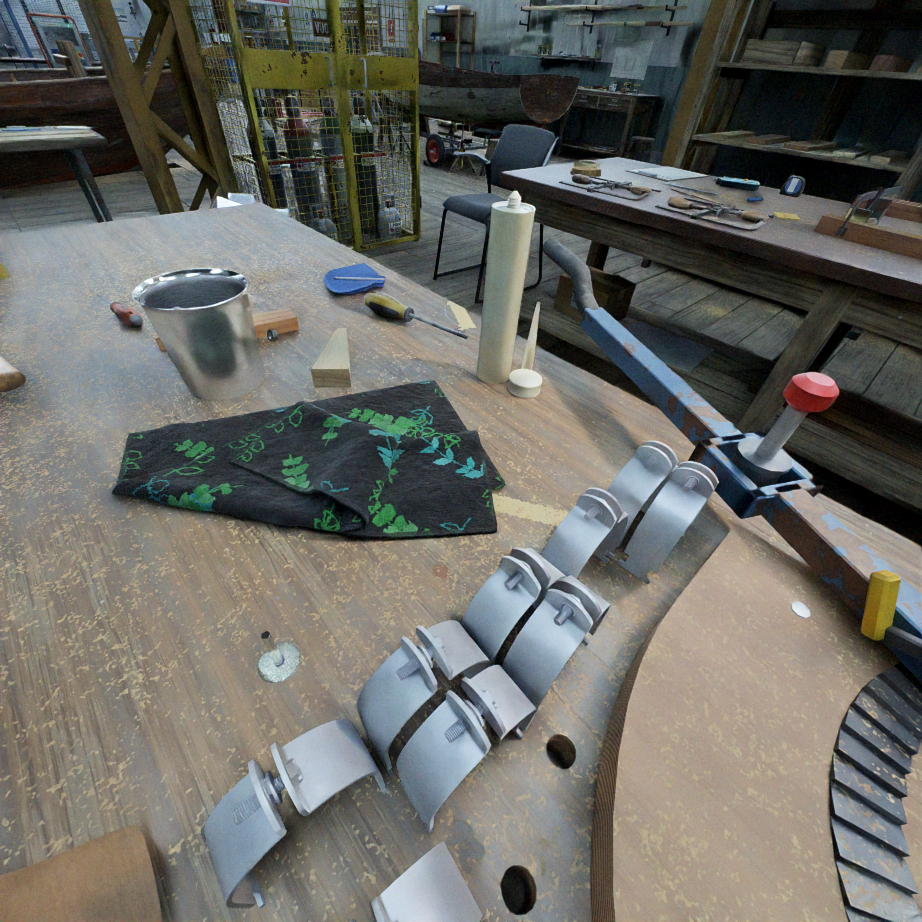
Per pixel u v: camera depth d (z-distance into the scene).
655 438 0.552
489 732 0.302
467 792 0.277
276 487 0.443
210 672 0.321
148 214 3.758
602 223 1.615
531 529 0.435
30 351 0.620
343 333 0.648
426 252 3.434
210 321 0.487
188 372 0.529
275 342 0.676
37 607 0.349
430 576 0.389
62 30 5.297
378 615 0.360
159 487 0.421
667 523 0.354
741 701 0.285
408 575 0.389
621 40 6.391
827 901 0.217
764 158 3.090
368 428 0.478
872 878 0.224
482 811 0.270
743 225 1.361
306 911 0.235
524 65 7.591
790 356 1.359
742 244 1.283
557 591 0.263
